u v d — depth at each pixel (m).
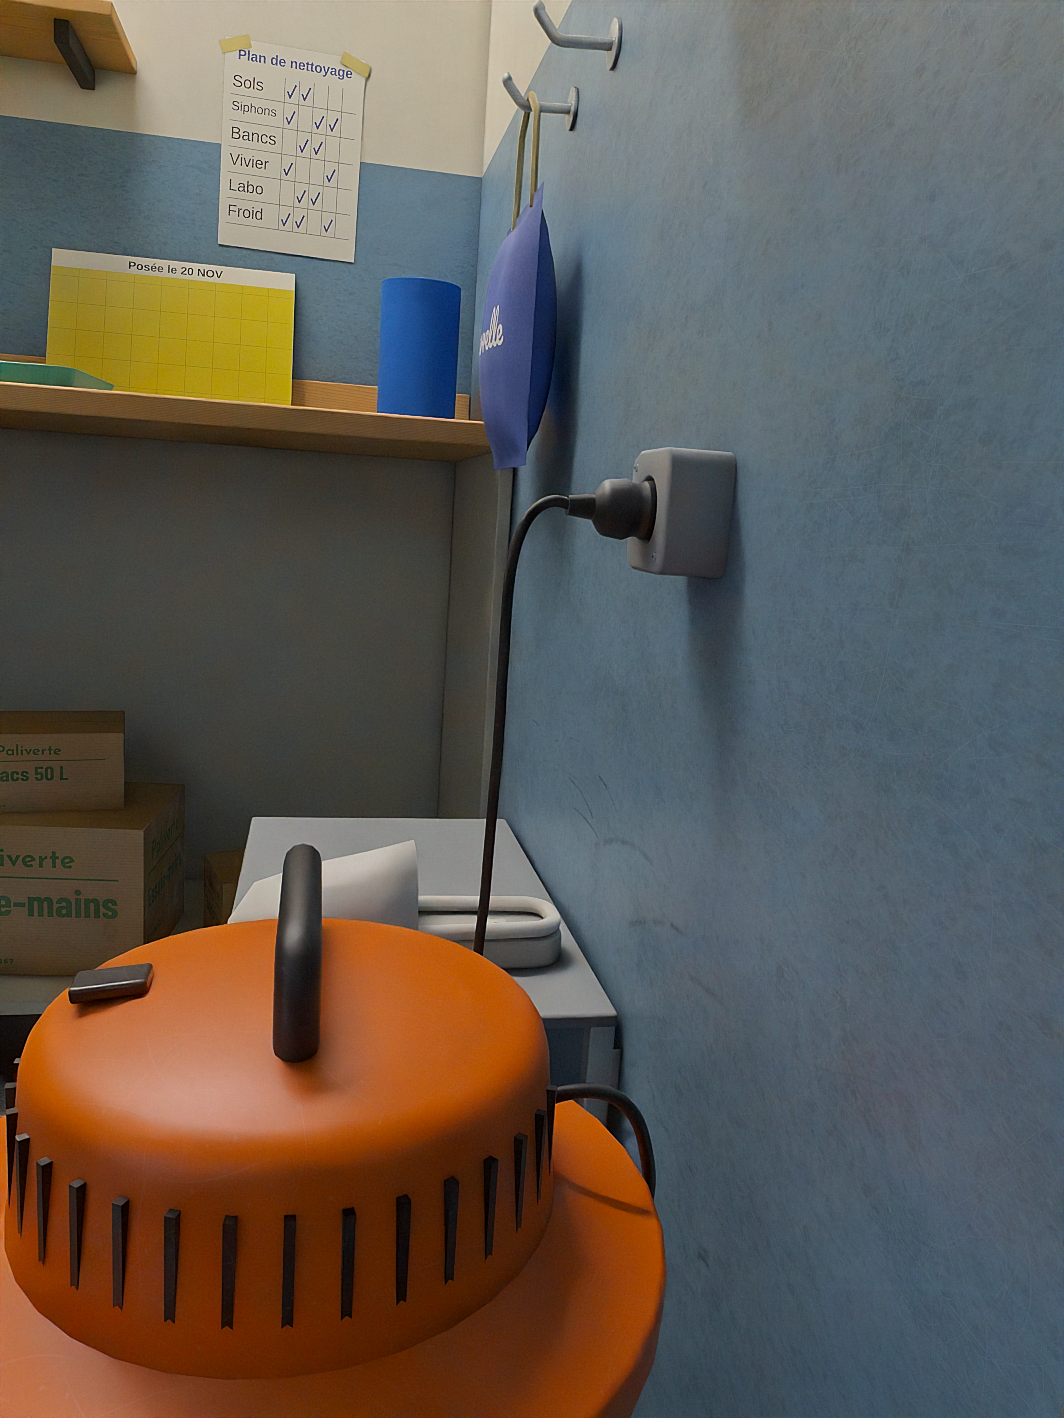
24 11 1.400
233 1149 0.370
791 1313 0.530
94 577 1.706
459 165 1.703
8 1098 0.434
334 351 1.721
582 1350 0.410
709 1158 0.642
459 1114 0.403
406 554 1.794
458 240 1.725
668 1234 0.710
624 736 0.843
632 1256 0.466
